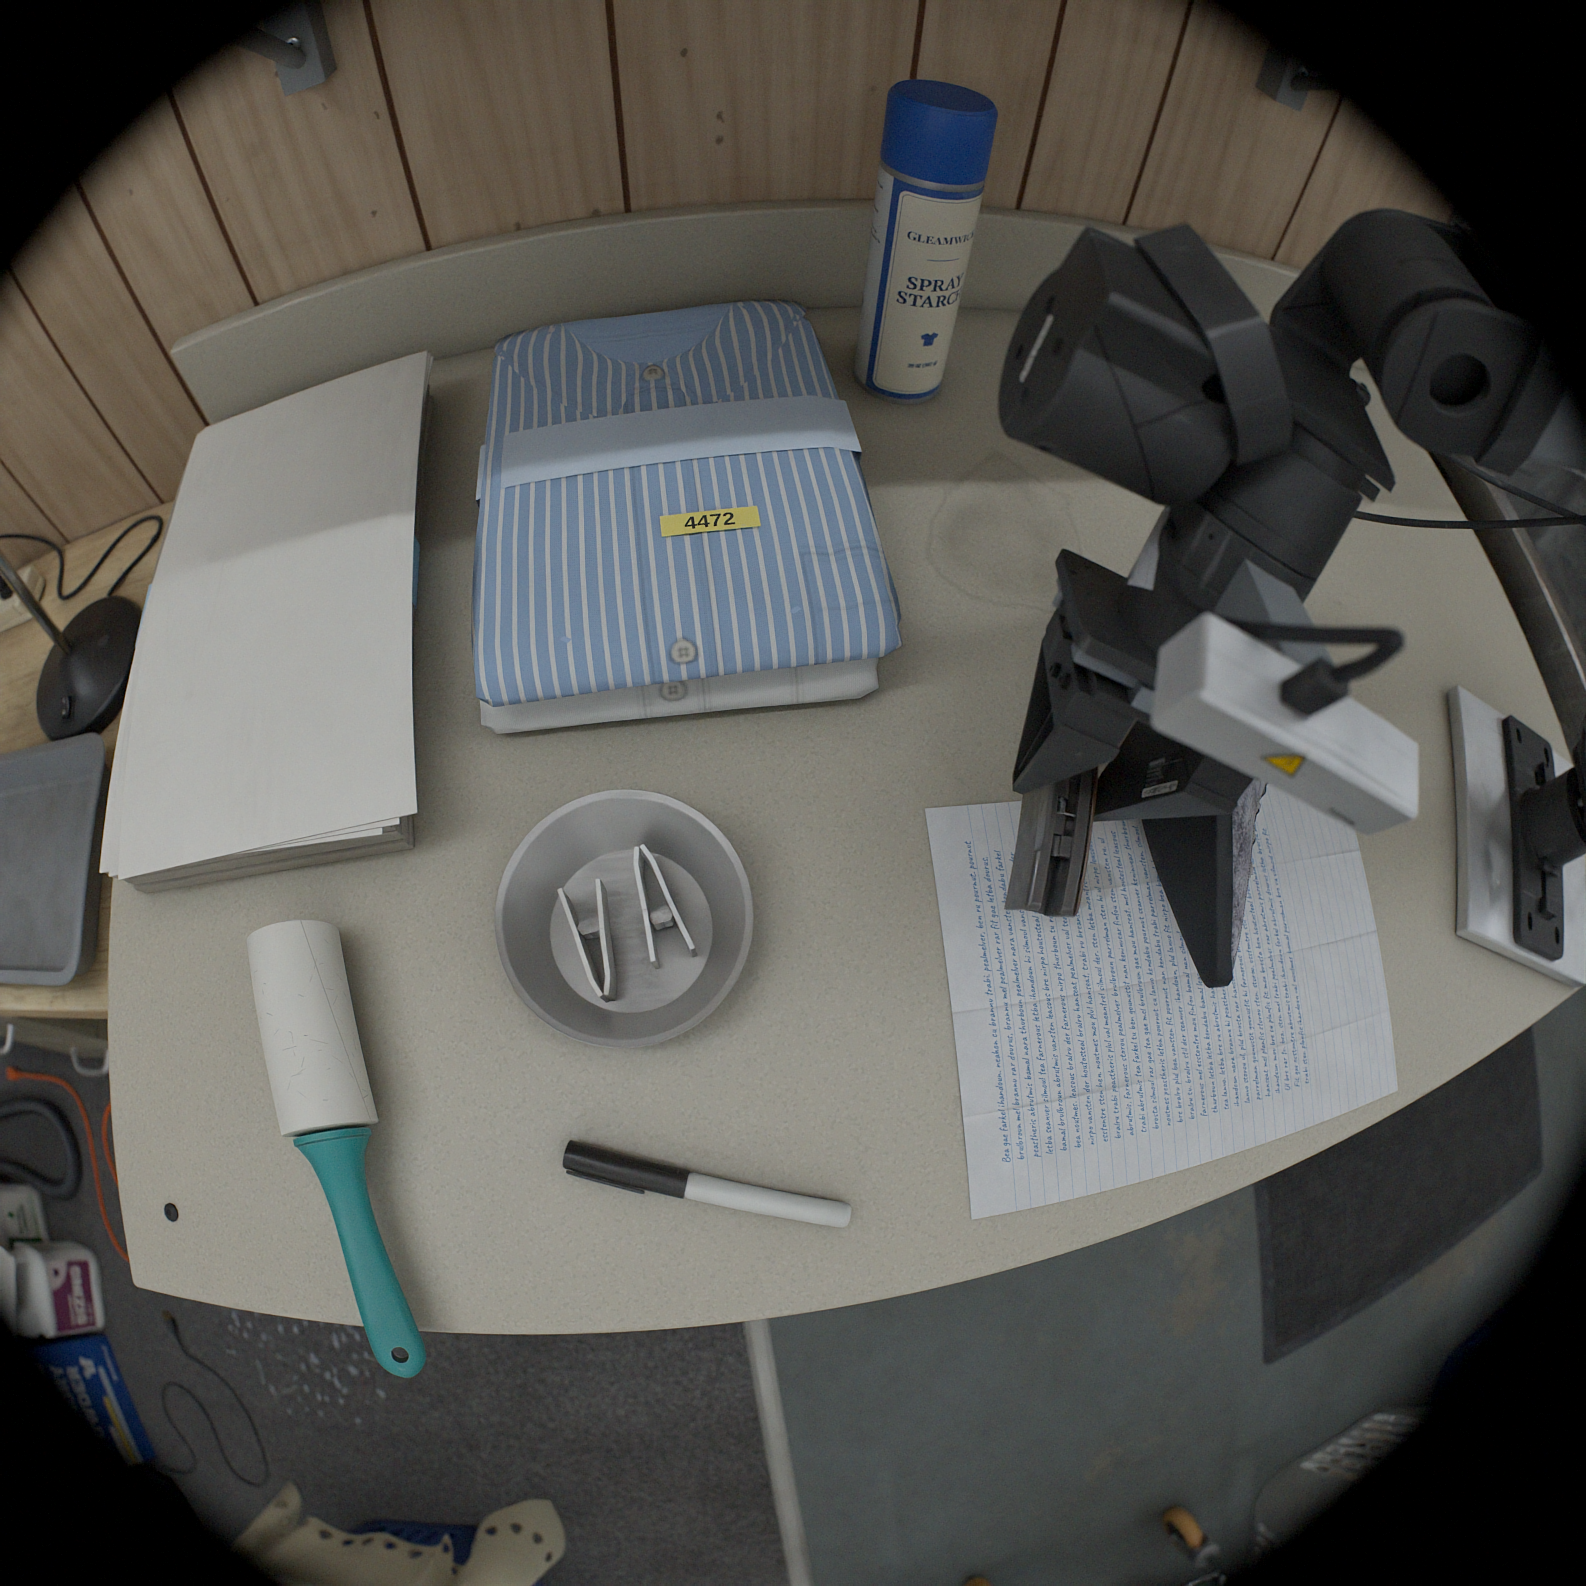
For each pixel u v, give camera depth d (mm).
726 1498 948
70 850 492
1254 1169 356
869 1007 393
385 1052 380
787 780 435
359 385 489
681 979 395
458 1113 371
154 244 375
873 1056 385
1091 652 252
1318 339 194
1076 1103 374
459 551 489
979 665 461
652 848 415
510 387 451
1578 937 377
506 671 387
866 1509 937
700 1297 341
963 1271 345
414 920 405
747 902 375
